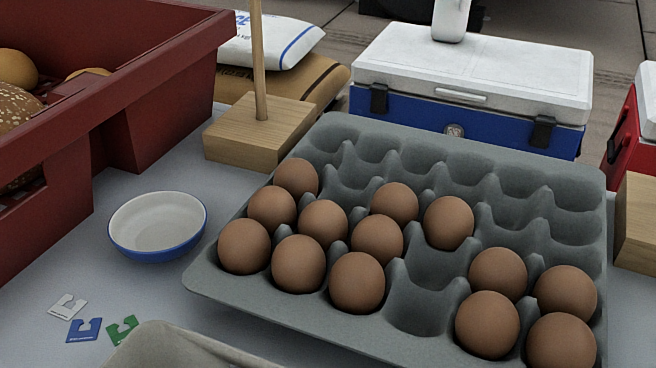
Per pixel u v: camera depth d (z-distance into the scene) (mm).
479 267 394
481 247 427
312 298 389
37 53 741
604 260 426
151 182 558
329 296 409
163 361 377
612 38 2946
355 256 387
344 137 594
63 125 419
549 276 382
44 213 454
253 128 584
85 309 421
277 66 1718
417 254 444
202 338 357
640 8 3374
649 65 1565
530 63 1561
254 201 448
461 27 1637
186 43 540
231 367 381
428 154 564
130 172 572
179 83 578
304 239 402
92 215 514
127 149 547
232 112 613
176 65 533
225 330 407
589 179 516
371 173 544
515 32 2999
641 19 3206
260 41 546
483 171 545
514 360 349
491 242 468
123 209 479
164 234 482
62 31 706
